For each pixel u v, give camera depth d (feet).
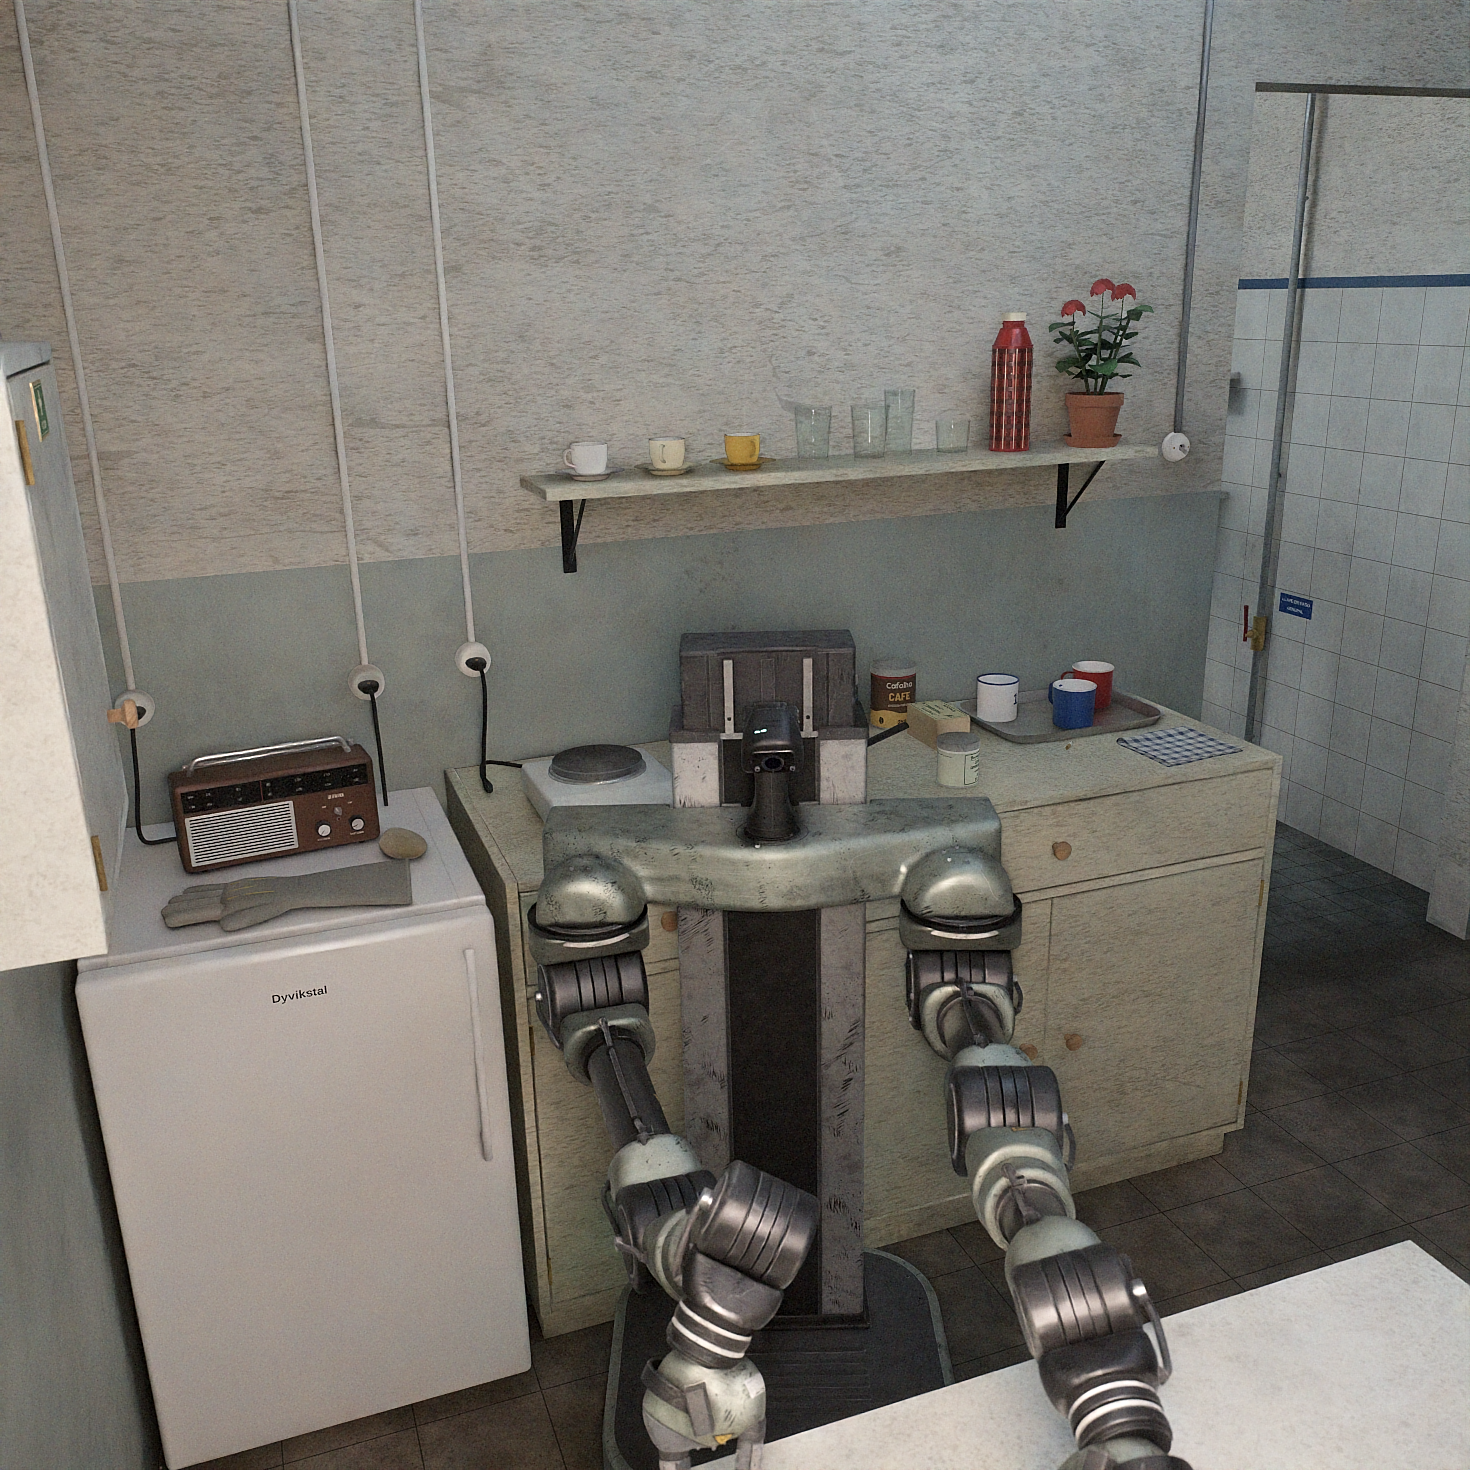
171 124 6.878
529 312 7.740
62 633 3.858
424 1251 6.812
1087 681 8.807
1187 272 9.103
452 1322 6.988
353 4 7.006
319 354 7.420
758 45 7.762
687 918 5.872
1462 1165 8.965
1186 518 9.700
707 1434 3.178
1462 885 11.937
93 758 4.178
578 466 7.665
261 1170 6.384
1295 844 14.102
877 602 9.032
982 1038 4.485
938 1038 5.133
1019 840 7.660
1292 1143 9.235
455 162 7.384
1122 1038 8.360
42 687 3.643
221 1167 6.311
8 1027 4.755
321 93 7.070
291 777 6.989
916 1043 7.815
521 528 8.073
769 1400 6.090
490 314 7.670
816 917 5.866
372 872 6.697
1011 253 8.662
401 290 7.472
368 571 7.834
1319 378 13.380
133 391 7.158
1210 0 8.595
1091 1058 8.318
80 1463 4.960
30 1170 4.793
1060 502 9.286
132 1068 6.033
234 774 6.925
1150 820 7.949
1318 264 13.239
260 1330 6.619
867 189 8.219
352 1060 6.386
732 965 5.940
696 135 7.783
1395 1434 3.822
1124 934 8.128
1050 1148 3.914
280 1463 6.884
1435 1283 4.390
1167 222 8.984
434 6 7.137
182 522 7.420
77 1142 5.832
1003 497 9.141
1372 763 13.381
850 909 5.860
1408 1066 10.100
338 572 7.777
